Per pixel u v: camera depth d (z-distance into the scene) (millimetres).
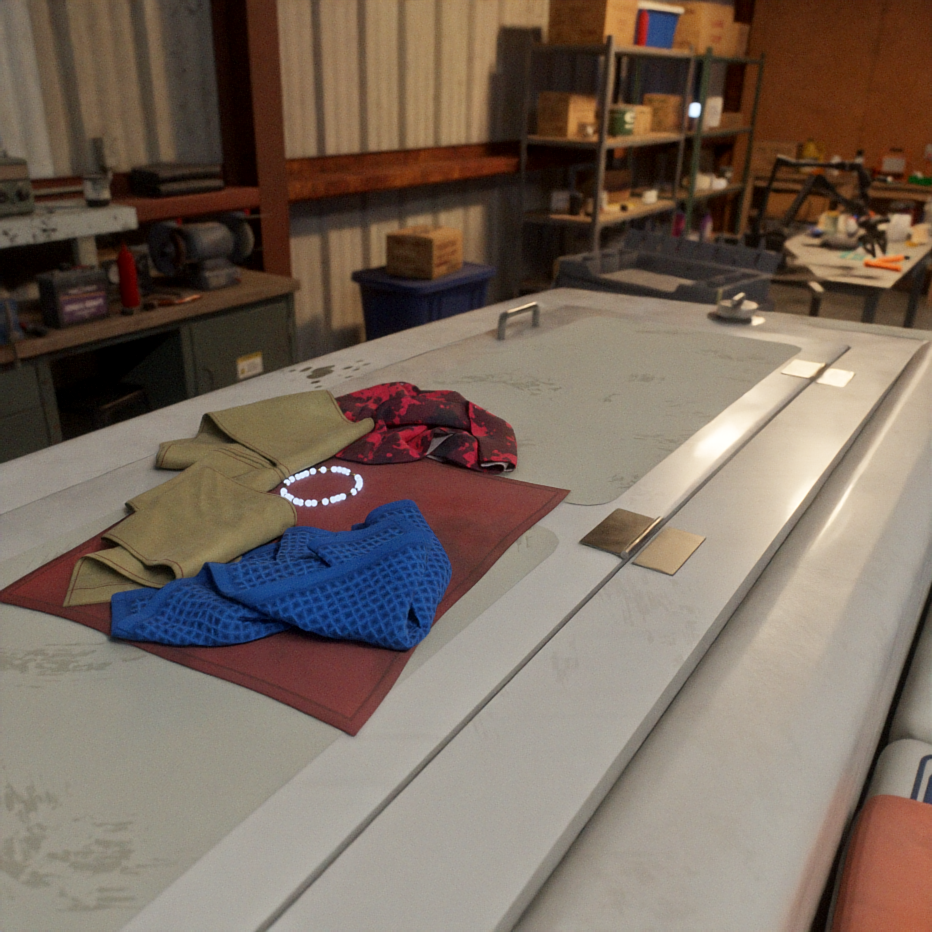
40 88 2845
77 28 2901
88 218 2740
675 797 439
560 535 679
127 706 494
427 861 400
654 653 543
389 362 1139
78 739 470
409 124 4442
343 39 3921
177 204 3157
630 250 3359
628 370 1099
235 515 655
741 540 679
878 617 609
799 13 7416
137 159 3206
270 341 3309
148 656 537
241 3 3304
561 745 468
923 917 623
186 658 532
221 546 616
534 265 5882
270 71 3363
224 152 3504
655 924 372
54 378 3144
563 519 704
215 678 517
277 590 539
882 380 1093
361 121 4175
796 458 837
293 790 435
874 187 7111
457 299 4000
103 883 386
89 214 2740
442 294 3896
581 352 1180
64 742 468
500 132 5149
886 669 645
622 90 6344
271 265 3615
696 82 6875
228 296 3052
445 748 467
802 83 7576
